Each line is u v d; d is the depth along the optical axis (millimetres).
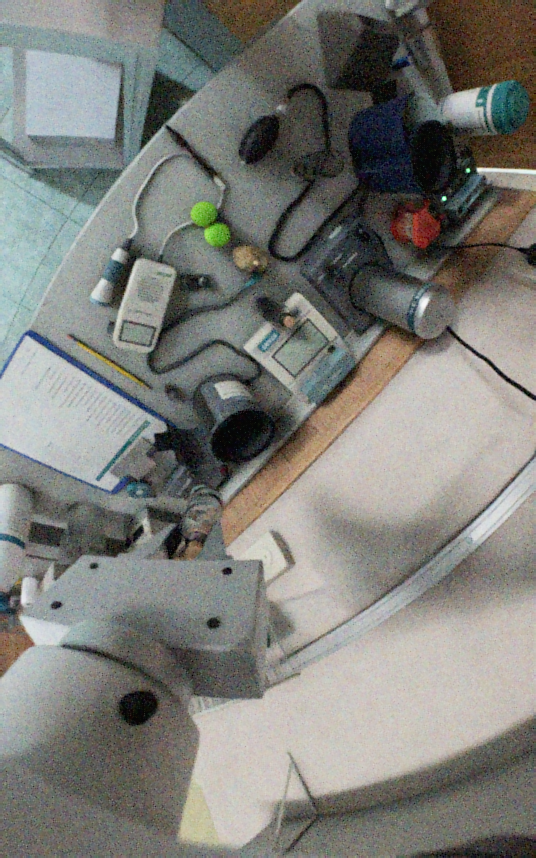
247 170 322
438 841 128
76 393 426
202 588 145
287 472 597
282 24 190
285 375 519
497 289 408
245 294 449
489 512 306
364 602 404
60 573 598
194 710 480
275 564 508
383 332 541
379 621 347
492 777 168
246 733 418
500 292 403
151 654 97
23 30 113
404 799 216
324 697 370
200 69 599
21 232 737
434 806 176
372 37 184
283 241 413
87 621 105
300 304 464
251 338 495
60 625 112
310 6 178
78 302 350
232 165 311
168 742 65
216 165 304
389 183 337
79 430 467
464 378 417
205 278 402
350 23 176
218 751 431
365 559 433
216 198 336
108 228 307
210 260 392
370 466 489
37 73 352
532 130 299
